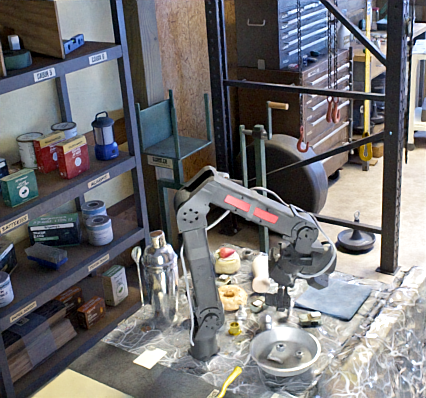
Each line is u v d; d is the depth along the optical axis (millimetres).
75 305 3130
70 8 3084
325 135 4299
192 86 3969
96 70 3290
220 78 3667
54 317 2870
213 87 3715
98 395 1362
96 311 3022
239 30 4027
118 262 3668
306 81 3941
